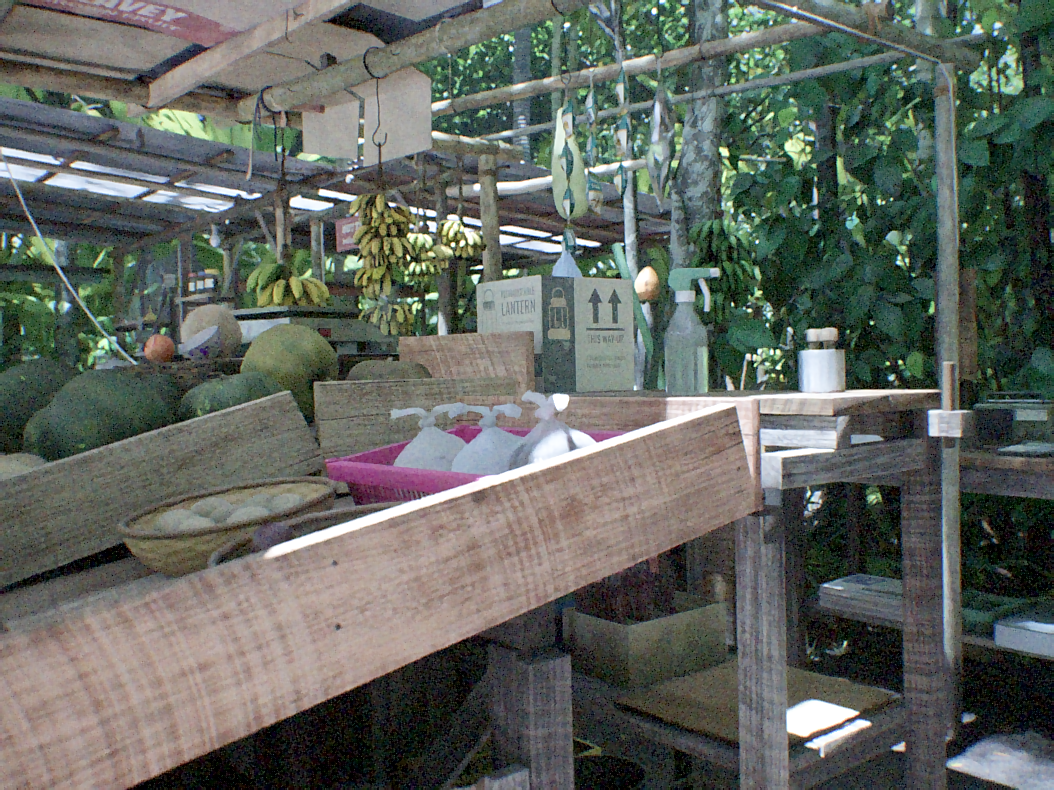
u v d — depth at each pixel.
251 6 2.641
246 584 0.888
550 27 19.302
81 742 0.800
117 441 1.534
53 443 1.538
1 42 3.134
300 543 0.928
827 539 4.458
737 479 1.323
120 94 3.446
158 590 0.843
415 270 3.998
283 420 1.671
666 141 2.022
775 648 1.378
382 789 2.053
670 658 1.859
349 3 2.409
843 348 4.583
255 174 5.457
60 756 0.790
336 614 0.945
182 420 1.697
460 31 2.589
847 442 1.485
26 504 1.421
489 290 2.178
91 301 9.253
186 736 0.854
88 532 1.474
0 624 1.238
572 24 13.184
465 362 2.121
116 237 7.992
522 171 6.453
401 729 2.371
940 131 2.685
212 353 2.225
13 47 3.191
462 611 1.039
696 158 4.399
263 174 5.679
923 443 1.634
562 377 2.079
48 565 1.439
